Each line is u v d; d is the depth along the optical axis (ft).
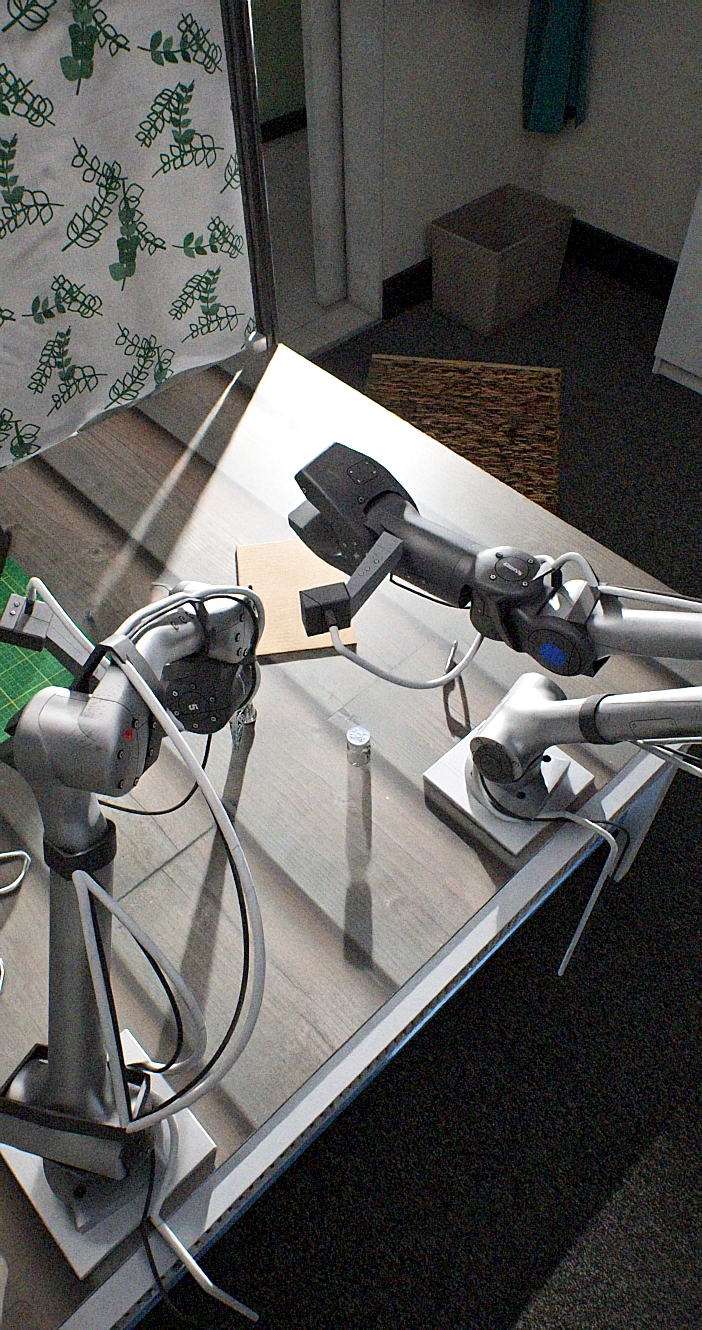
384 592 4.220
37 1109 2.359
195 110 4.391
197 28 4.171
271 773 3.607
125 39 4.022
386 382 9.265
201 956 3.145
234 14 4.131
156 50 4.119
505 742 3.136
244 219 4.916
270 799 3.533
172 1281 3.910
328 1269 4.565
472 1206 4.737
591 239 10.491
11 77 3.773
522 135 9.975
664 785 4.886
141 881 3.319
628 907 5.762
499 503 4.607
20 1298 2.539
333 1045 2.962
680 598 2.497
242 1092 2.873
